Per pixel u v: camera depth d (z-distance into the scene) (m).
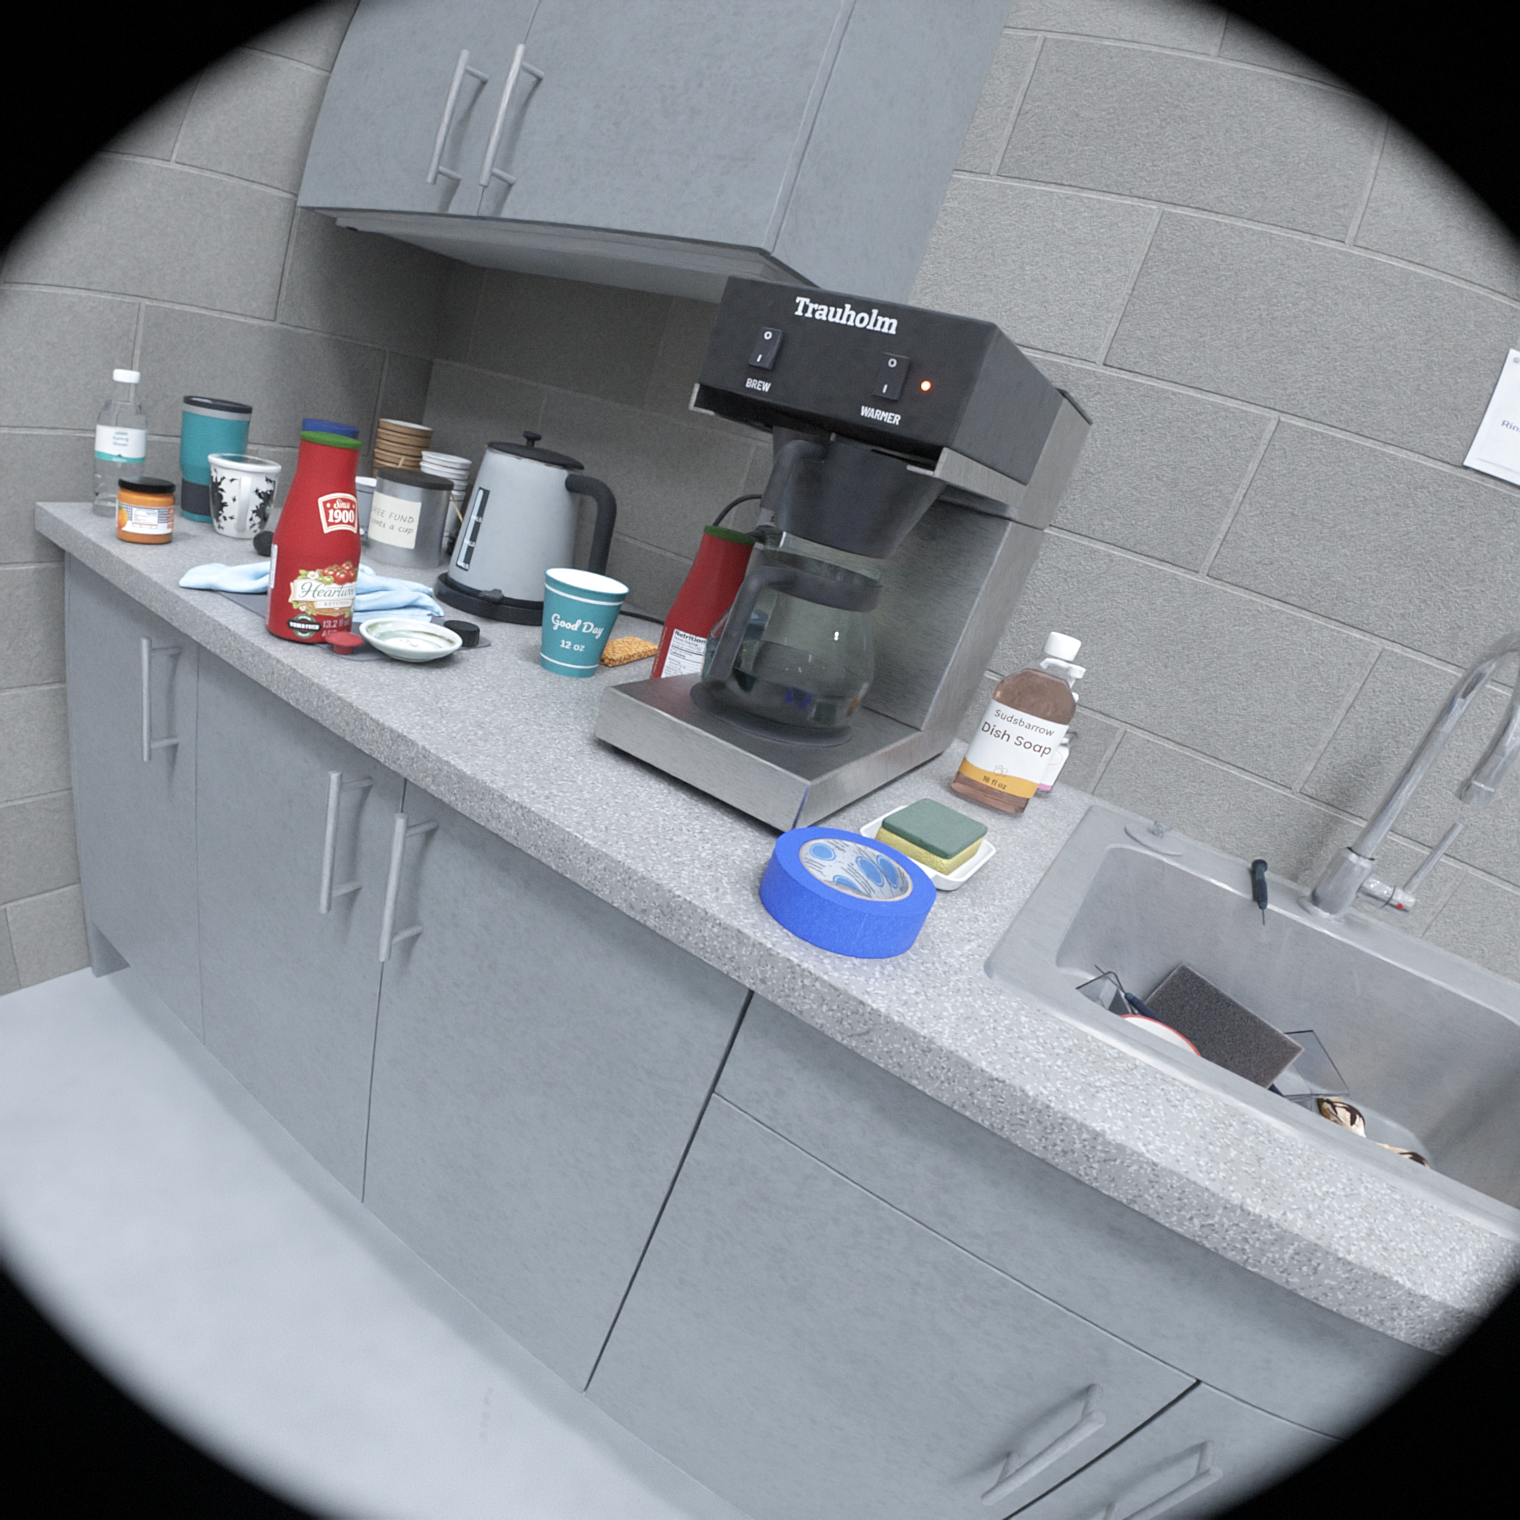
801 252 0.756
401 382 1.353
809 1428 0.656
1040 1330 0.515
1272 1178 0.415
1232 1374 0.451
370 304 1.233
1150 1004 0.845
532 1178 0.761
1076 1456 0.523
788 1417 0.665
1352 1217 0.397
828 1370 0.625
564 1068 0.695
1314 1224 0.387
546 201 0.812
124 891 1.143
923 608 0.793
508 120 0.813
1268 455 0.823
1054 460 0.753
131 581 0.837
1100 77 0.798
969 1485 0.581
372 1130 0.904
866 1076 0.539
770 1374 0.662
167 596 0.798
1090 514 0.928
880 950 0.521
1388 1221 0.398
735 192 0.710
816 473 0.605
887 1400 0.601
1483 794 0.570
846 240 0.805
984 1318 0.535
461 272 1.311
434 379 1.392
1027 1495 0.554
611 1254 0.729
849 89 0.685
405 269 1.249
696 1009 0.602
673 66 0.707
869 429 0.567
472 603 0.985
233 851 0.918
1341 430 0.782
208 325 1.048
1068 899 0.685
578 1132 0.707
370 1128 0.905
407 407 1.388
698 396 0.606
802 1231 0.601
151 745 0.904
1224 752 0.912
